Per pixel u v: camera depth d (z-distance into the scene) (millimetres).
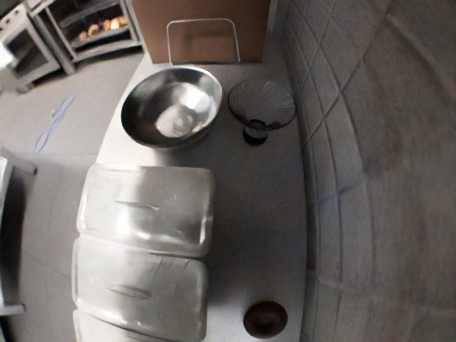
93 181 363
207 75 479
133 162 491
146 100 511
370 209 240
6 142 788
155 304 271
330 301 293
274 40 733
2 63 493
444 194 104
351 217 291
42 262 511
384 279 171
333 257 329
